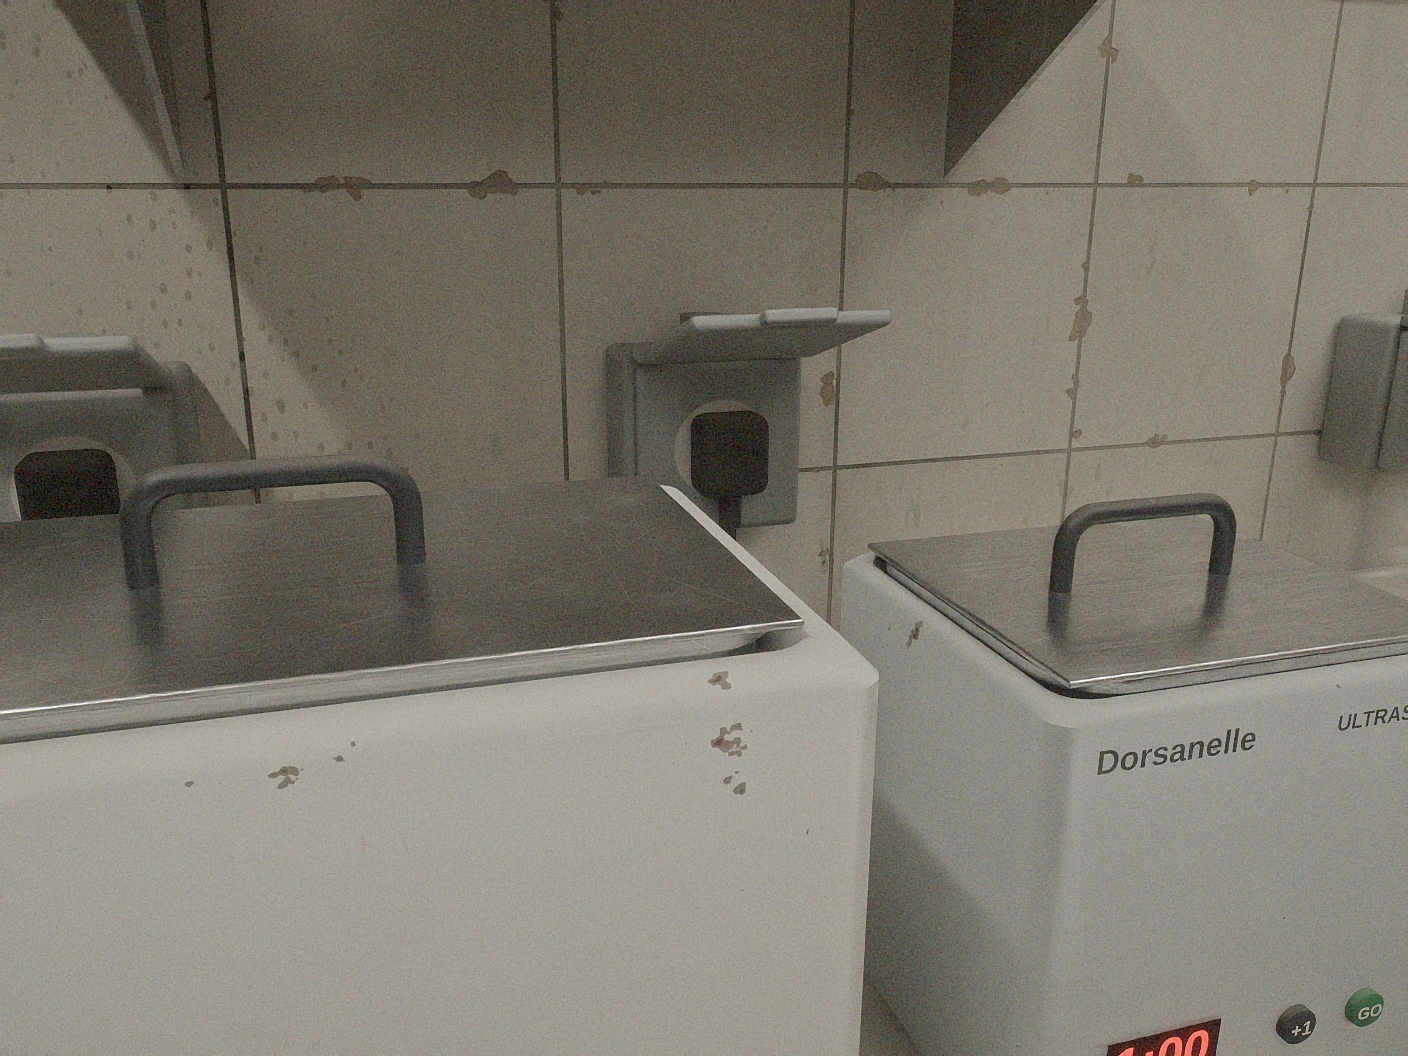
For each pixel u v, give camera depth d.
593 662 0.284
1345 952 0.417
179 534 0.361
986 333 0.679
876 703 0.296
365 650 0.277
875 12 0.607
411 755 0.257
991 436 0.699
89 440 0.504
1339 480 0.789
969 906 0.409
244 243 0.549
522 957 0.280
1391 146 0.726
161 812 0.244
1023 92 0.567
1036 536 0.498
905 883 0.457
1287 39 0.683
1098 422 0.719
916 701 0.435
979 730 0.392
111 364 0.432
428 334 0.586
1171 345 0.719
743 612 0.301
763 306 0.634
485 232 0.580
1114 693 0.366
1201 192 0.695
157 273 0.542
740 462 0.571
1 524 0.370
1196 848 0.380
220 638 0.283
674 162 0.598
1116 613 0.413
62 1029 0.251
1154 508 0.433
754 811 0.288
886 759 0.464
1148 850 0.374
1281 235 0.720
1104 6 0.644
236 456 0.575
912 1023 0.462
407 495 0.330
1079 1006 0.385
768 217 0.621
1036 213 0.667
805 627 0.309
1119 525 0.513
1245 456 0.760
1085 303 0.693
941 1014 0.437
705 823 0.285
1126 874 0.374
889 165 0.633
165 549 0.347
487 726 0.263
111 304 0.540
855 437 0.673
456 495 0.405
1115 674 0.364
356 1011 0.271
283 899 0.258
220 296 0.553
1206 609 0.417
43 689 0.256
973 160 0.646
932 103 0.630
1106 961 0.382
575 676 0.279
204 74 0.525
